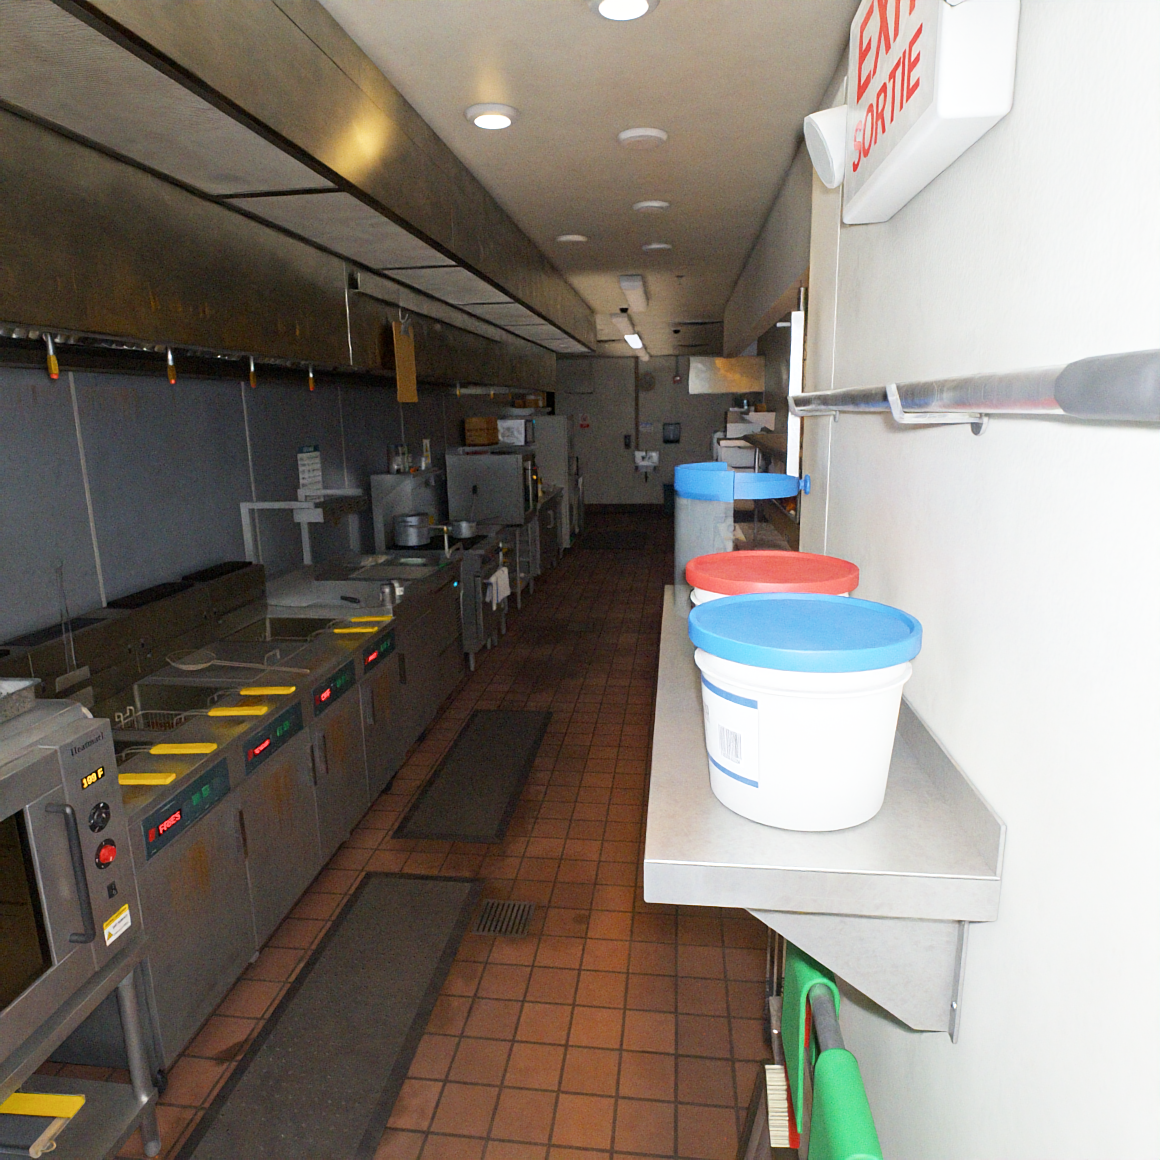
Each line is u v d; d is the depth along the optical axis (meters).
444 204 2.575
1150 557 0.374
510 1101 2.094
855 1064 0.733
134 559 3.124
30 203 1.407
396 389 5.852
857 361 0.994
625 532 11.657
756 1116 1.593
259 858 2.495
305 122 1.612
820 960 0.638
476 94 2.199
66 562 2.773
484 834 3.411
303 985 2.523
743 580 0.784
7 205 1.358
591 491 14.061
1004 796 0.540
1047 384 0.385
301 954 2.686
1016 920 0.519
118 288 1.633
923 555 0.723
